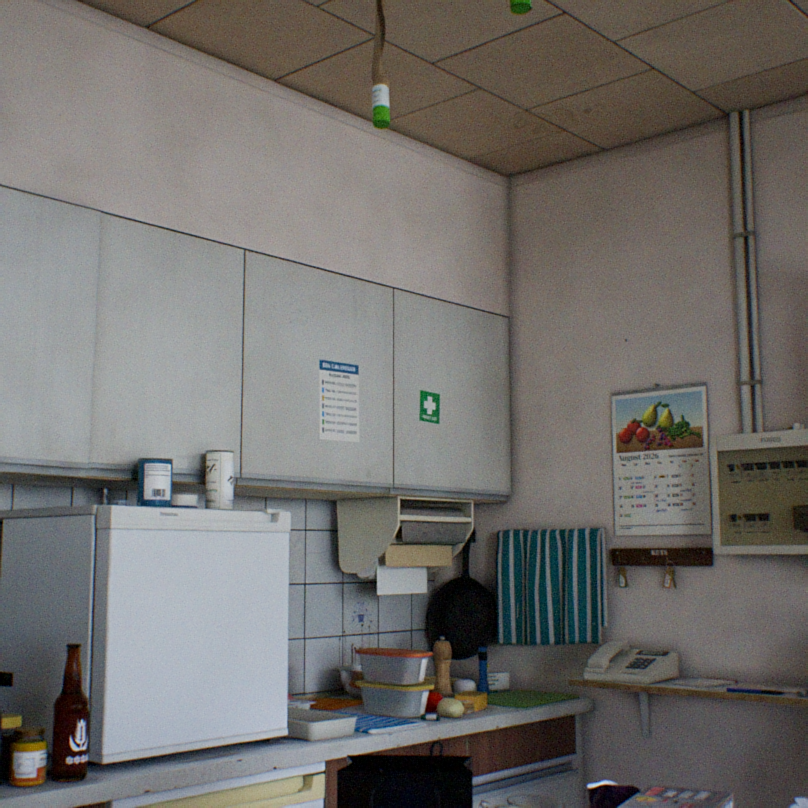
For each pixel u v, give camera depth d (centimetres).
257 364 280.3
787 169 303.9
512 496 354.2
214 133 276.9
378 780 145.4
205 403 267.1
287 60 281.1
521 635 341.3
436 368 332.0
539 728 309.8
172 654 229.1
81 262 243.3
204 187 272.9
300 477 287.6
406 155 330.8
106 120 253.6
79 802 202.1
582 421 339.6
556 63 282.8
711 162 319.3
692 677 307.5
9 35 237.4
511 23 261.7
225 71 280.9
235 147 281.5
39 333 234.7
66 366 238.3
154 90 264.4
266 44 272.3
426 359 329.0
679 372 319.4
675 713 309.8
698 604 308.5
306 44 272.3
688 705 307.5
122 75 258.0
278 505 323.9
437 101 306.3
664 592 315.7
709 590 306.8
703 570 308.5
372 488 309.3
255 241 283.6
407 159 331.0
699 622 307.8
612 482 330.5
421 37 268.7
